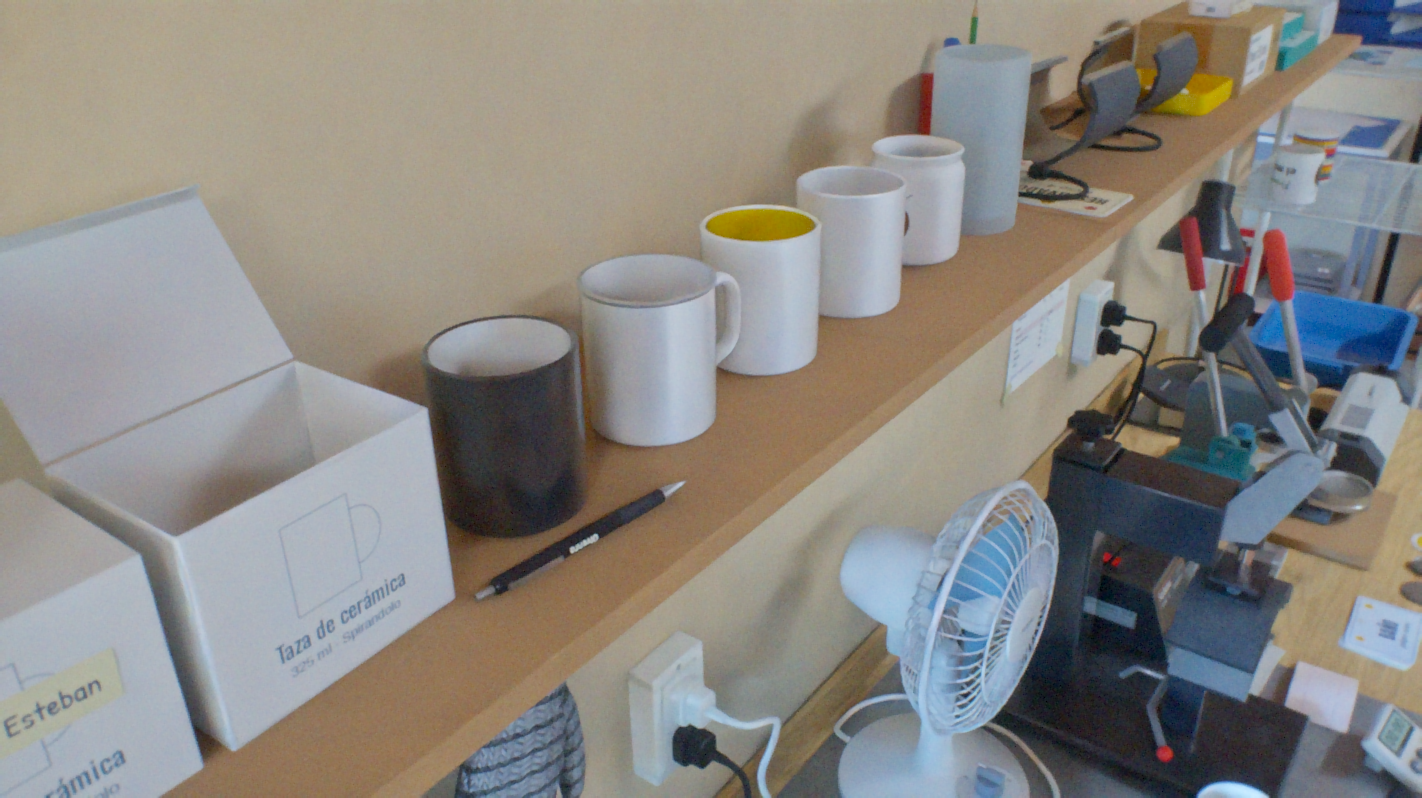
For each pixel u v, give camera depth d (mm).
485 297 757
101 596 403
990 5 1264
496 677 504
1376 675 1428
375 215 668
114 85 530
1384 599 1565
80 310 497
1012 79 961
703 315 664
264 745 469
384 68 647
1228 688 1207
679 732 1042
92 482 486
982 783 1213
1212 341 1086
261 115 594
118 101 533
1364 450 1790
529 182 763
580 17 761
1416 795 1252
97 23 517
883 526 1195
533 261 785
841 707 1397
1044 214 1070
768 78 956
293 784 450
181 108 558
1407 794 1213
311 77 611
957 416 1506
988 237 1015
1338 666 1445
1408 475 1853
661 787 1121
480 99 710
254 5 575
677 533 603
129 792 433
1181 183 1186
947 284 915
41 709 395
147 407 503
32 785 400
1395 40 2136
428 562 533
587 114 791
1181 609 1210
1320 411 2049
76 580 397
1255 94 1502
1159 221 2069
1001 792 1213
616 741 1032
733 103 925
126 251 519
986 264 954
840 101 1060
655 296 725
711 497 634
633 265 714
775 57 956
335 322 665
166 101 552
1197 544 1194
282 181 613
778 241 728
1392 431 1918
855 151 1106
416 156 681
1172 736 1307
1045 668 1384
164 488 515
